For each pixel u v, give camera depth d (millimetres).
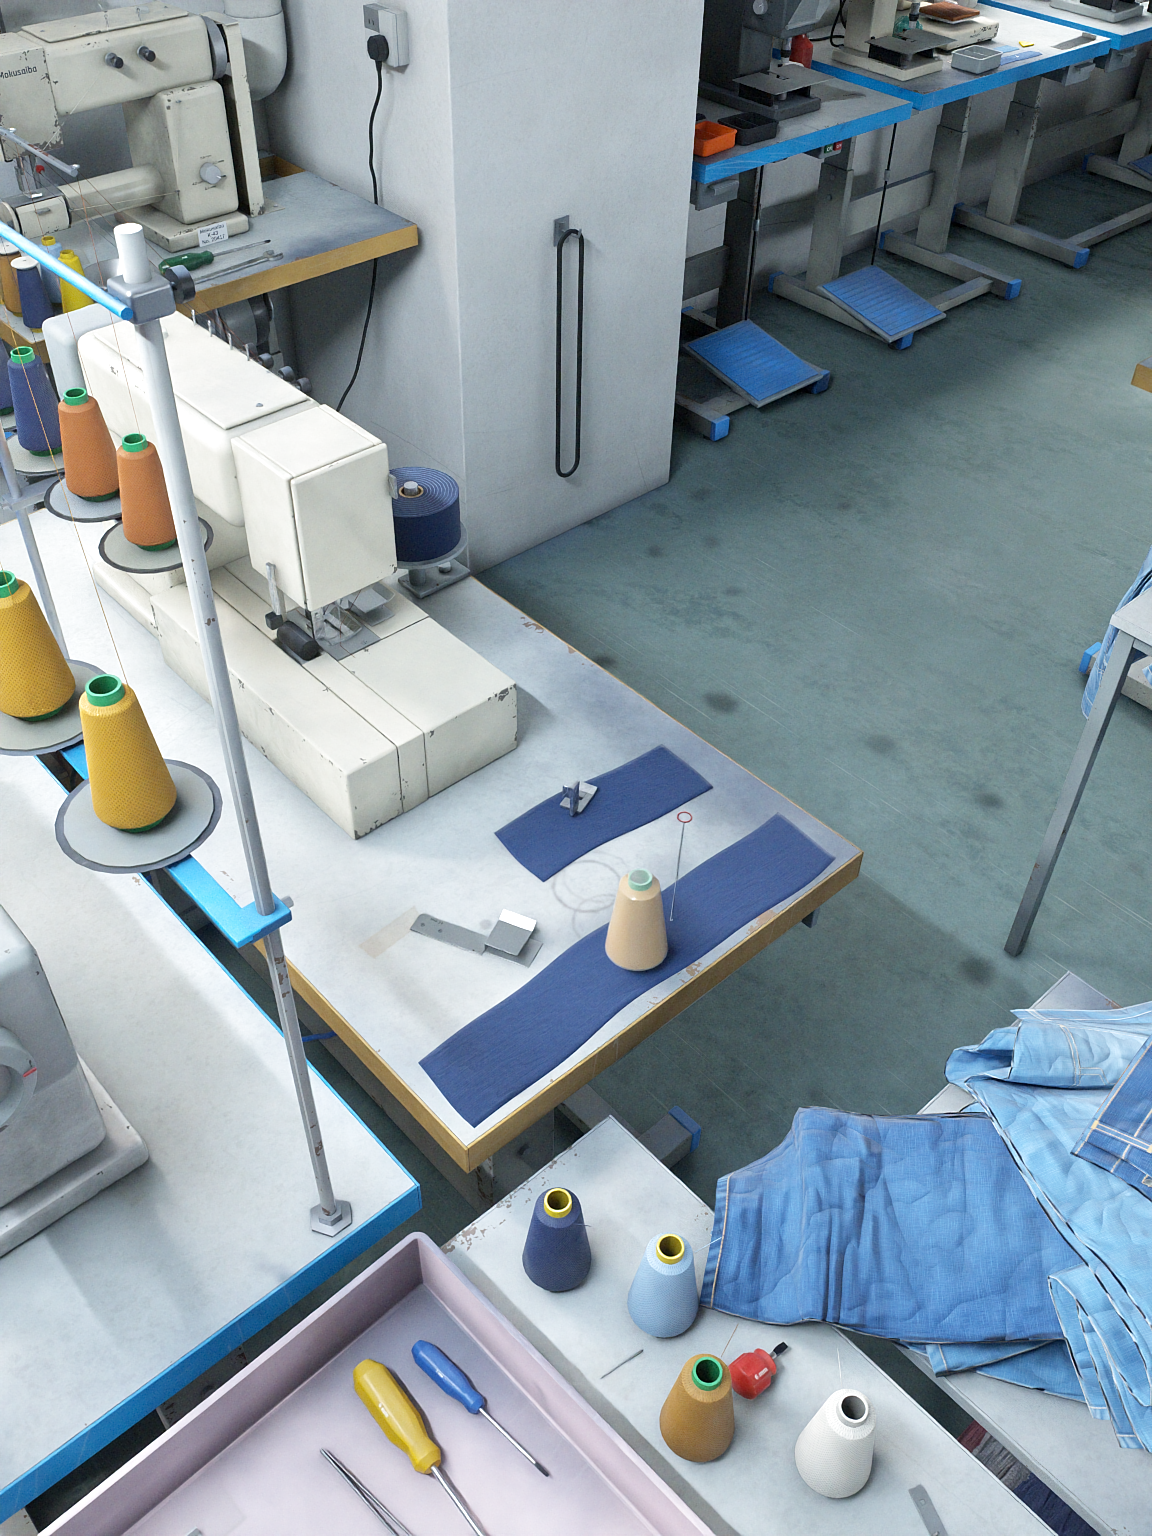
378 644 1544
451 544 1714
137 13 2301
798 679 2881
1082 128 4735
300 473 1347
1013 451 3608
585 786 1515
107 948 1341
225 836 1457
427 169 2544
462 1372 1103
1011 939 2324
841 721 2785
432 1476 1043
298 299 3121
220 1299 1082
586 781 1530
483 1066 1250
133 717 851
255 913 865
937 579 3164
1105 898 2445
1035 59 3674
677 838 1471
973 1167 1178
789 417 3709
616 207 2819
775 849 1461
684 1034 2207
